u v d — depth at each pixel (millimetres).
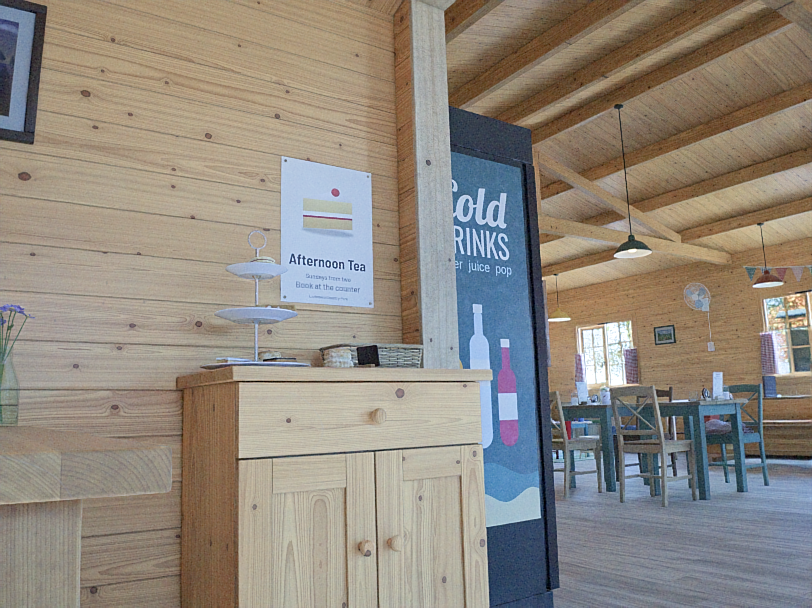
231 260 1742
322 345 1854
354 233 1968
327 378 1370
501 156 2486
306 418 1356
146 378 1575
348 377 1398
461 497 1548
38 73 1521
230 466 1294
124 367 1551
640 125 6701
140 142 1653
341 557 1359
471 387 1611
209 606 1352
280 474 1306
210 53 1798
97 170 1584
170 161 1690
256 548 1255
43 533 388
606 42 4840
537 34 4383
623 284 10649
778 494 4991
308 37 1987
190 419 1544
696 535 3642
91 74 1609
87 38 1616
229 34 1839
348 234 1956
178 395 1611
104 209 1580
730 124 6200
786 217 7561
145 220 1632
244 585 1231
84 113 1586
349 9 2091
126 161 1627
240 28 1862
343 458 1389
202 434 1459
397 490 1450
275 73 1903
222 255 1731
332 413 1391
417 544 1466
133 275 1595
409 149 2048
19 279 1452
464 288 2279
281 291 1807
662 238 8383
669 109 6364
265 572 1257
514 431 2306
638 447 4949
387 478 1441
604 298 10954
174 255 1659
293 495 1323
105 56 1635
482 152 2432
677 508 4592
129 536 1497
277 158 1865
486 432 2235
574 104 6419
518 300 2414
